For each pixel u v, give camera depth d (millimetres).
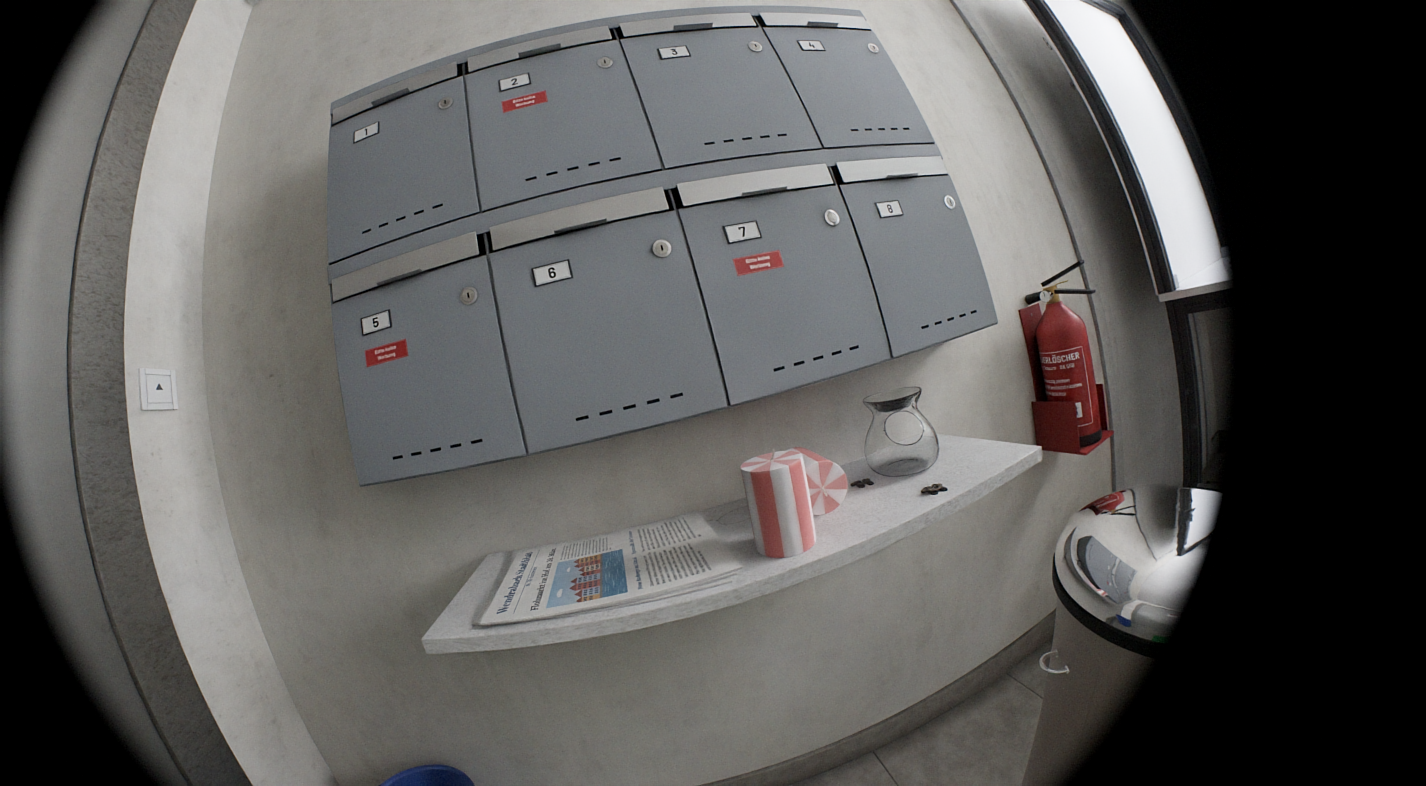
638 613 326
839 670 534
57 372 276
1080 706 150
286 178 628
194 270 592
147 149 451
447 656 546
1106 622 147
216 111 634
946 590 542
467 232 486
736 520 487
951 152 618
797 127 496
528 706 537
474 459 461
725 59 508
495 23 651
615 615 329
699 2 652
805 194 486
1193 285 361
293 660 541
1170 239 454
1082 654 167
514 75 508
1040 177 615
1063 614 209
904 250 478
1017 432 565
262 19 686
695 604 326
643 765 522
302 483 575
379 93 508
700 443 575
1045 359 531
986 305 470
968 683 507
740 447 574
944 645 530
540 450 461
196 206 597
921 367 580
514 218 487
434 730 530
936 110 628
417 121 504
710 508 560
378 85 513
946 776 367
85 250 325
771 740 522
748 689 535
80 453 290
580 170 492
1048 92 635
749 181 484
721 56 508
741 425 577
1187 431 388
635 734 529
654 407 464
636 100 501
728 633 547
